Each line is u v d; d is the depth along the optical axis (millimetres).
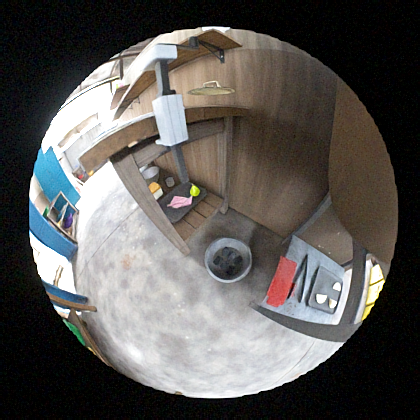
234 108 291
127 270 676
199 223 713
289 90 177
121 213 1077
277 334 345
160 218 400
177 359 245
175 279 664
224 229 900
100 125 1923
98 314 314
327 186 344
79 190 1725
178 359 247
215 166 797
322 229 488
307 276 432
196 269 711
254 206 819
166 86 97
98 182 1846
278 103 260
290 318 166
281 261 514
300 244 566
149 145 240
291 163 428
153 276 669
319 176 354
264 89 239
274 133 383
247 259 690
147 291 591
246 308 521
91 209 1200
